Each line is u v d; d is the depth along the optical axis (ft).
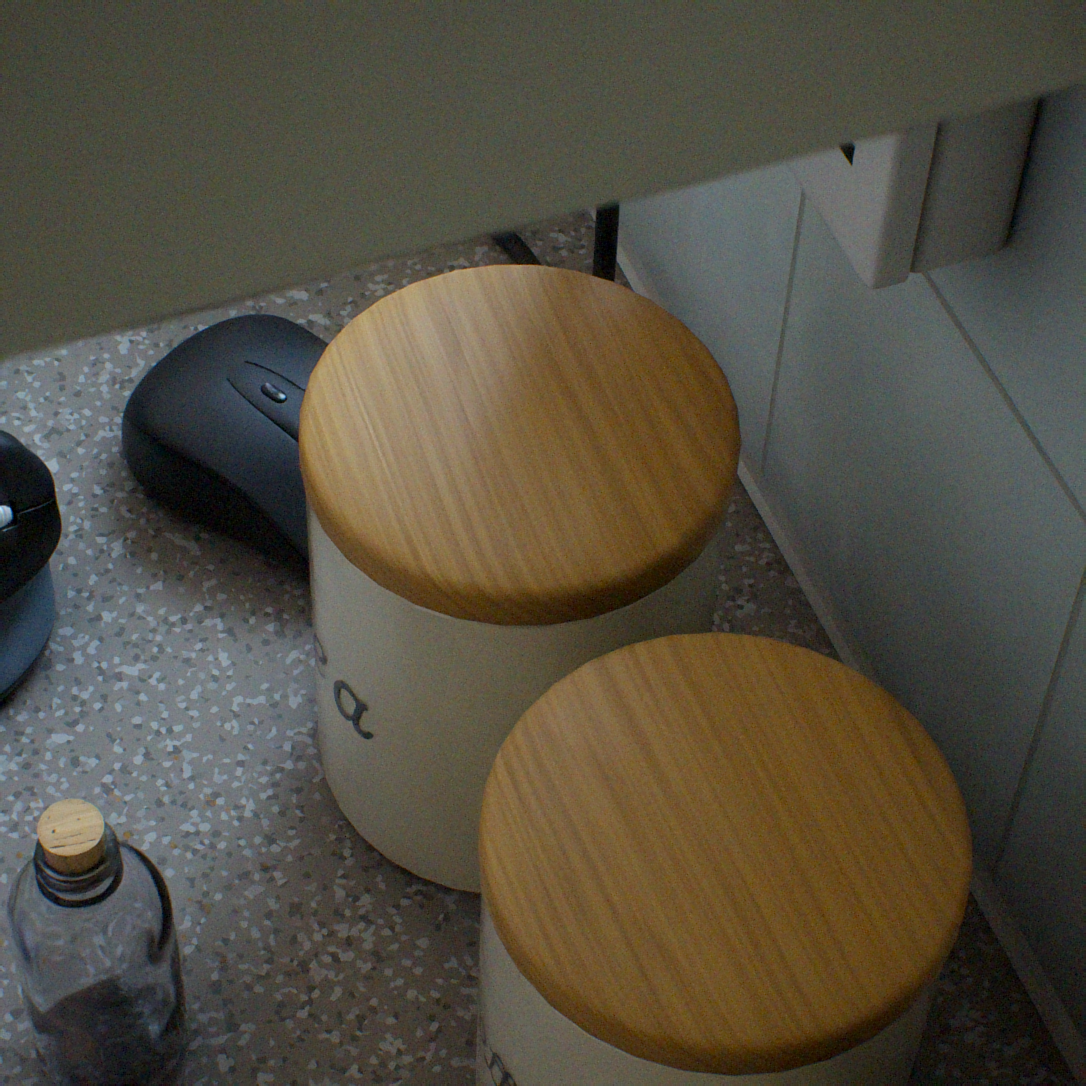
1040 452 2.052
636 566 2.036
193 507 2.578
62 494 2.631
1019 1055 2.286
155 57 0.413
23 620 2.474
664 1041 1.796
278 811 2.414
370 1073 2.257
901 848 1.885
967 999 2.318
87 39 0.405
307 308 2.794
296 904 2.356
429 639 2.087
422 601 2.046
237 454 2.522
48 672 2.500
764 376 2.575
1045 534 2.083
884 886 1.865
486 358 2.157
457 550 2.036
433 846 2.317
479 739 2.173
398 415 2.117
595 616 2.052
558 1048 1.888
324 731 2.360
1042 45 0.488
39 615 2.487
